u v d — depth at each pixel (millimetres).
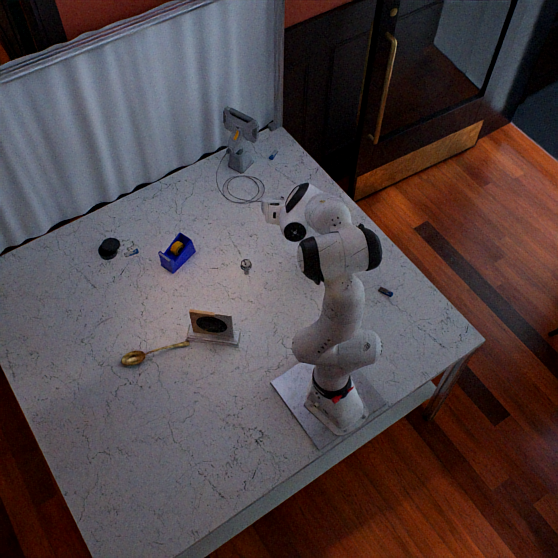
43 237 2453
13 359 2168
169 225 2489
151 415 2062
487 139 3841
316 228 1648
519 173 3691
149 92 2267
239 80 2512
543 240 3426
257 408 2077
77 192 2415
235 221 2502
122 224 2490
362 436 2584
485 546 2575
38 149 2183
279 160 2683
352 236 1582
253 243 2444
